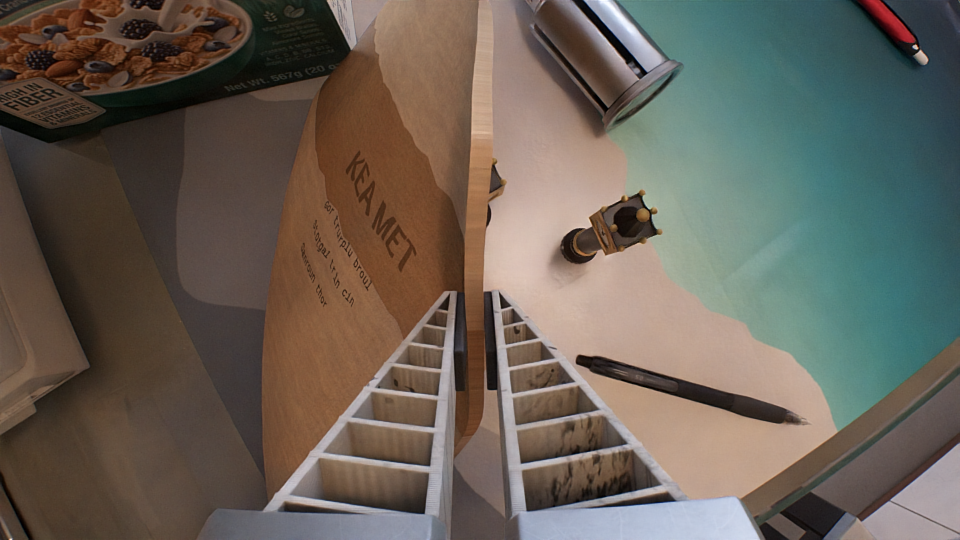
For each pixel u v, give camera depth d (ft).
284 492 0.228
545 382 0.343
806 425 1.025
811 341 1.034
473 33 0.536
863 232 1.045
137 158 1.069
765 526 3.373
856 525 1.261
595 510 0.200
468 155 0.390
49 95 0.866
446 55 0.601
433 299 0.589
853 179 1.051
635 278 1.045
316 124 0.889
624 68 0.913
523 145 1.061
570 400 0.313
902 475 4.146
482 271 0.406
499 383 0.336
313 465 0.248
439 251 0.579
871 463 4.158
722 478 1.022
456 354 0.377
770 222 1.048
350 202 0.722
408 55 0.691
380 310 0.656
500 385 0.319
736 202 1.051
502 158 1.060
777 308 1.039
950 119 1.056
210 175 1.065
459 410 0.557
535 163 1.059
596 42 0.921
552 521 0.196
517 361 0.370
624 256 1.048
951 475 3.518
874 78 1.063
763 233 1.047
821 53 1.067
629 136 1.060
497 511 1.024
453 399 0.358
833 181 1.051
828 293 1.039
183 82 0.959
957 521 3.085
